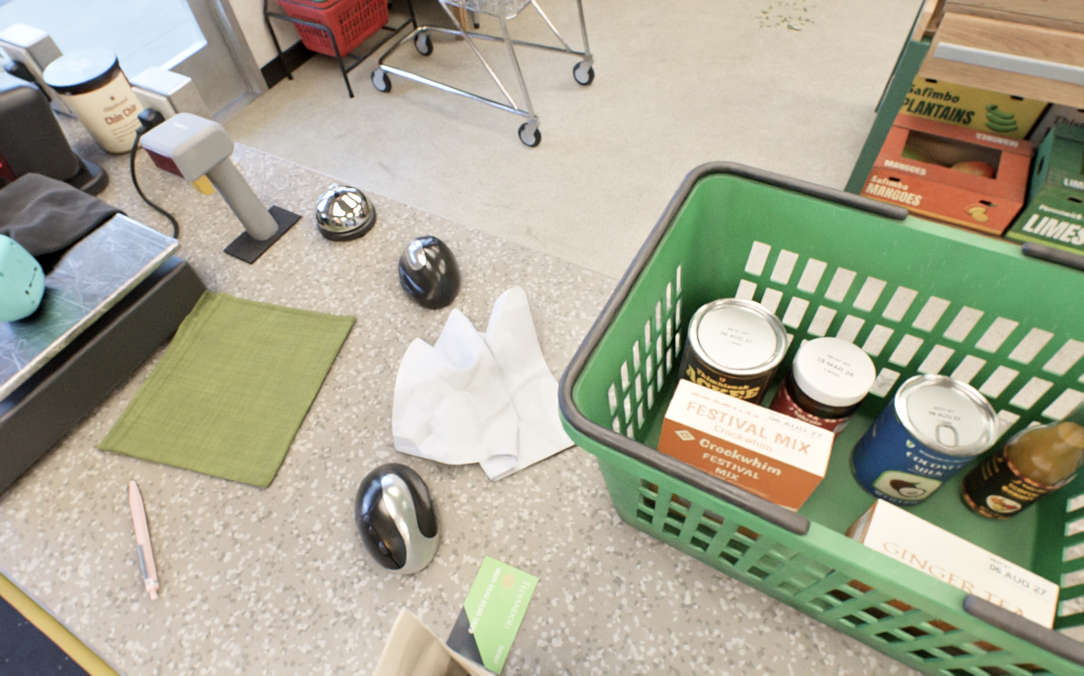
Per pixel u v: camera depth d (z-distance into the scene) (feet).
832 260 1.766
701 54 8.812
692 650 1.719
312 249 2.780
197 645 1.823
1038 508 1.855
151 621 1.874
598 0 9.959
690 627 1.754
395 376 2.338
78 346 2.197
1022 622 1.022
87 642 1.857
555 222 7.008
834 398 1.724
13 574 1.993
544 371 2.286
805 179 7.120
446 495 2.042
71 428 2.308
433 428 2.053
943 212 5.764
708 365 1.811
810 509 1.912
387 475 1.918
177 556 1.987
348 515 2.026
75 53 3.144
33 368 2.046
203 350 2.461
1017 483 1.669
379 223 2.849
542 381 2.225
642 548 1.893
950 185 5.553
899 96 5.007
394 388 2.306
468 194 7.402
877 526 1.627
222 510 2.069
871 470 1.862
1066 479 1.655
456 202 7.333
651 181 7.296
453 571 1.895
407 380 2.078
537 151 7.789
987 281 1.585
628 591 1.823
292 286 2.654
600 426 1.293
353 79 9.107
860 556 1.130
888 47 8.568
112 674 4.515
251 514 2.053
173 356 2.460
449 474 2.085
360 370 2.366
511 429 2.094
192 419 2.271
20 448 2.120
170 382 2.381
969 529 1.842
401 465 2.046
